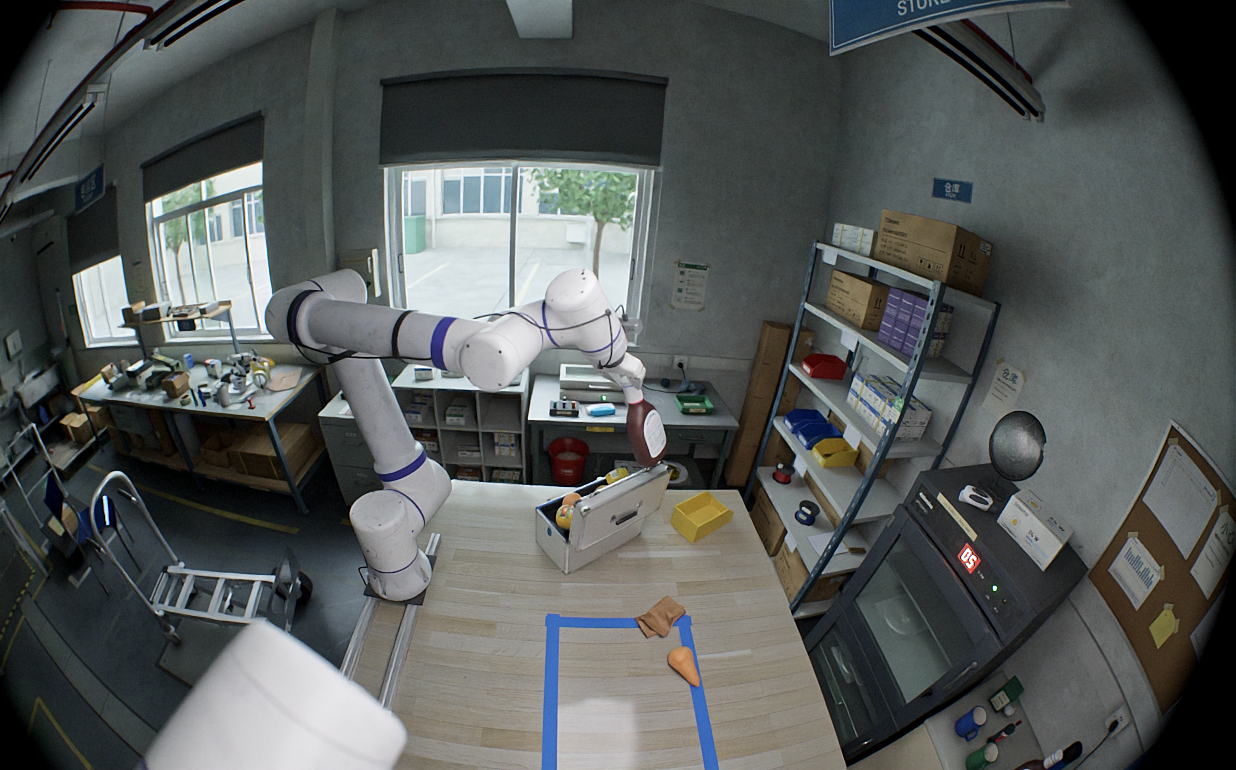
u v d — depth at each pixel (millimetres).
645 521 1426
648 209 2255
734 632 1009
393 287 2394
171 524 1787
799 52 1705
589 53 1752
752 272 2397
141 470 2112
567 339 753
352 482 2310
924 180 1337
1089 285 572
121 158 1407
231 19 938
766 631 1004
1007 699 556
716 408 2384
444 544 1245
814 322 2463
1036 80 502
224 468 2193
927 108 1173
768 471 2302
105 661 684
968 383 1146
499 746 686
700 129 1982
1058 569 536
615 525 1129
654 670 906
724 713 781
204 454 2145
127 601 1113
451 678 832
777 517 2124
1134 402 406
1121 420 461
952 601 737
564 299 681
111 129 1197
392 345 666
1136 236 315
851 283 1564
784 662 903
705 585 1170
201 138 1588
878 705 879
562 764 662
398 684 781
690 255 2341
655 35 1700
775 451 2564
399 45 1618
